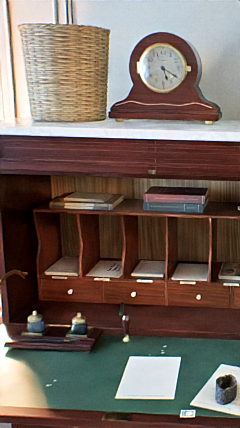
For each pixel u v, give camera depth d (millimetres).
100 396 1387
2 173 1663
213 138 1562
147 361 1560
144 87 1745
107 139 1598
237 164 1597
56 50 1655
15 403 1350
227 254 2109
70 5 1983
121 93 2054
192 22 1983
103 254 2134
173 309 1911
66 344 1592
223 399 1358
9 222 1751
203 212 1894
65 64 1671
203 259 2118
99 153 1606
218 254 2111
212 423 1291
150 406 1350
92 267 2027
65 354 1589
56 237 2079
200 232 2094
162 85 1743
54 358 1565
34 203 1935
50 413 1315
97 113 1768
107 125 1666
